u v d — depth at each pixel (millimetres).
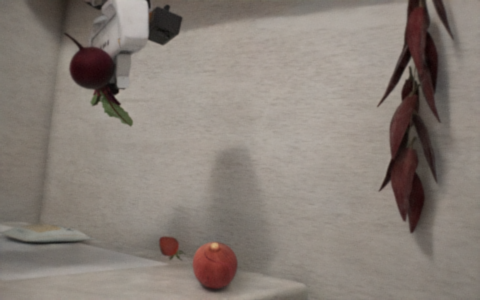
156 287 823
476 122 910
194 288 842
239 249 1172
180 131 1310
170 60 1355
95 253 1088
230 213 1196
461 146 920
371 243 997
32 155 1583
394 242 972
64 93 1604
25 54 1552
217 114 1247
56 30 1630
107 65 785
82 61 773
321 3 1113
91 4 851
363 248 1005
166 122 1342
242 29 1229
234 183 1198
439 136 944
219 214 1214
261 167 1159
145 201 1357
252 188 1168
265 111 1168
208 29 1290
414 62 888
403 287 954
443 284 915
